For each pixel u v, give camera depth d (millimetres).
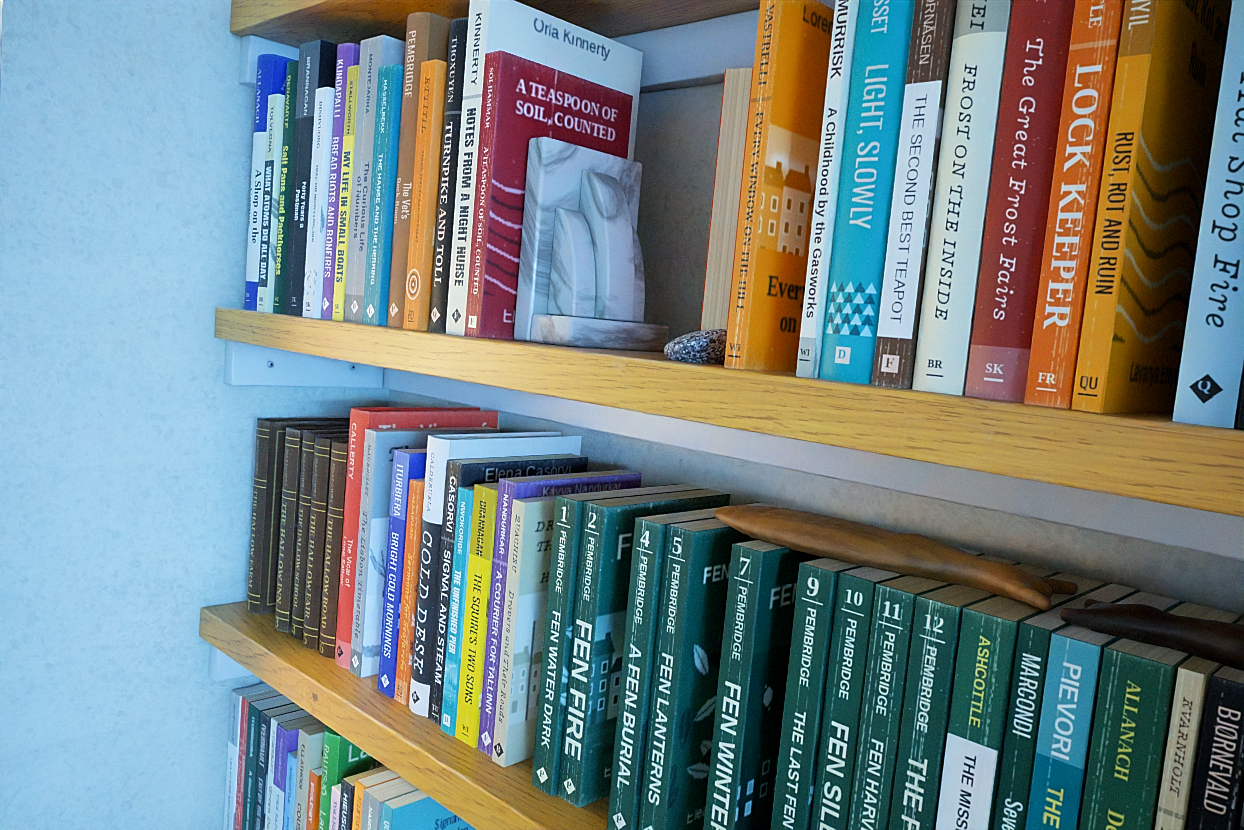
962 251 419
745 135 577
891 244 441
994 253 409
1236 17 346
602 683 616
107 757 891
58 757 860
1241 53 344
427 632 727
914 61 433
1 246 779
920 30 431
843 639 480
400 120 726
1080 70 380
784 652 540
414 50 704
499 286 658
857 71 455
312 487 846
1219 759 367
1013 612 436
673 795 565
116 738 895
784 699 547
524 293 657
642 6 710
